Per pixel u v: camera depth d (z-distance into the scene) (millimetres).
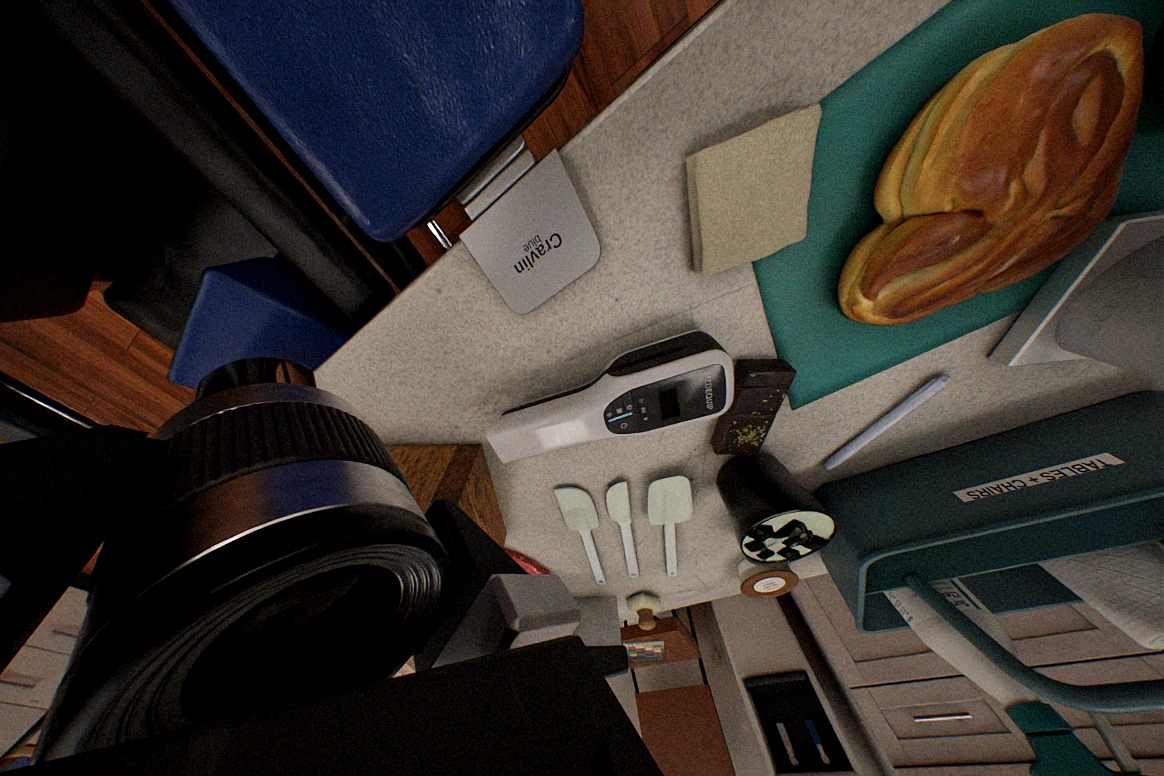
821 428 321
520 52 141
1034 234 176
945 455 325
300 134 155
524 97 154
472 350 277
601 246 226
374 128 159
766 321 256
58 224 345
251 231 424
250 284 389
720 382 226
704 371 221
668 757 1391
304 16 138
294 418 55
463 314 258
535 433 256
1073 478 263
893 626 388
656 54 659
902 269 192
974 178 161
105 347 1100
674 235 221
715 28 164
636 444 340
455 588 58
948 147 162
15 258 347
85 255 392
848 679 997
